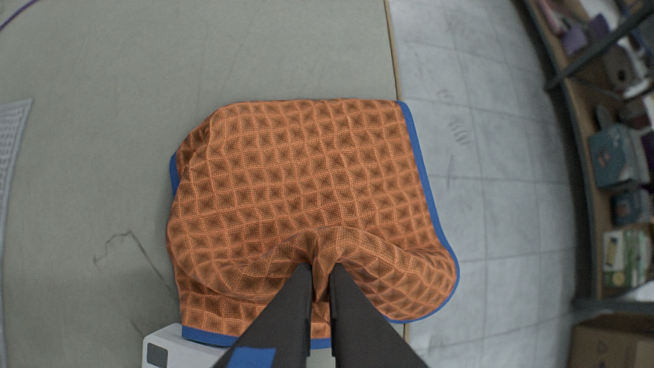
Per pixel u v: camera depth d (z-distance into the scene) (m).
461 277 0.905
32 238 0.123
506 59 1.153
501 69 1.131
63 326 0.115
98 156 0.141
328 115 0.146
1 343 0.098
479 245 0.935
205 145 0.118
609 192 0.867
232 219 0.125
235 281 0.102
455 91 1.065
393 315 0.127
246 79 0.160
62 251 0.126
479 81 1.094
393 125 0.149
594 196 0.854
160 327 0.125
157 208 0.139
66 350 0.111
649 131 0.856
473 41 1.151
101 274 0.127
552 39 1.030
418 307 0.123
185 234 0.113
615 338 0.637
